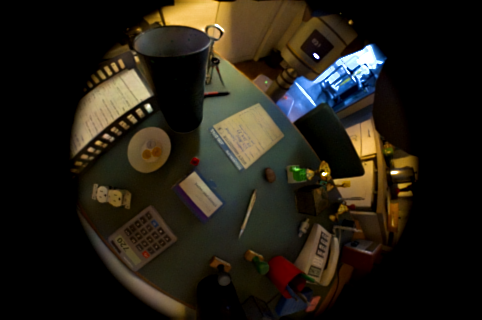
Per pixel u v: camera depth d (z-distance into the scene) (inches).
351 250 13.04
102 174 6.32
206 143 10.79
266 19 34.23
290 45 19.60
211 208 9.12
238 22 29.43
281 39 53.60
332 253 11.22
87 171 5.64
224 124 11.84
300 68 21.95
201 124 11.01
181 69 3.94
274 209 11.80
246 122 12.88
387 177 21.17
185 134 10.21
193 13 16.79
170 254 7.20
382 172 19.19
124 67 8.53
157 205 7.95
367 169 25.46
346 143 12.82
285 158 13.87
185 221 8.52
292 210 12.62
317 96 83.41
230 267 8.05
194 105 7.20
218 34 30.20
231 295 5.74
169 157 9.24
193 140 10.39
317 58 17.89
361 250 11.61
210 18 20.96
